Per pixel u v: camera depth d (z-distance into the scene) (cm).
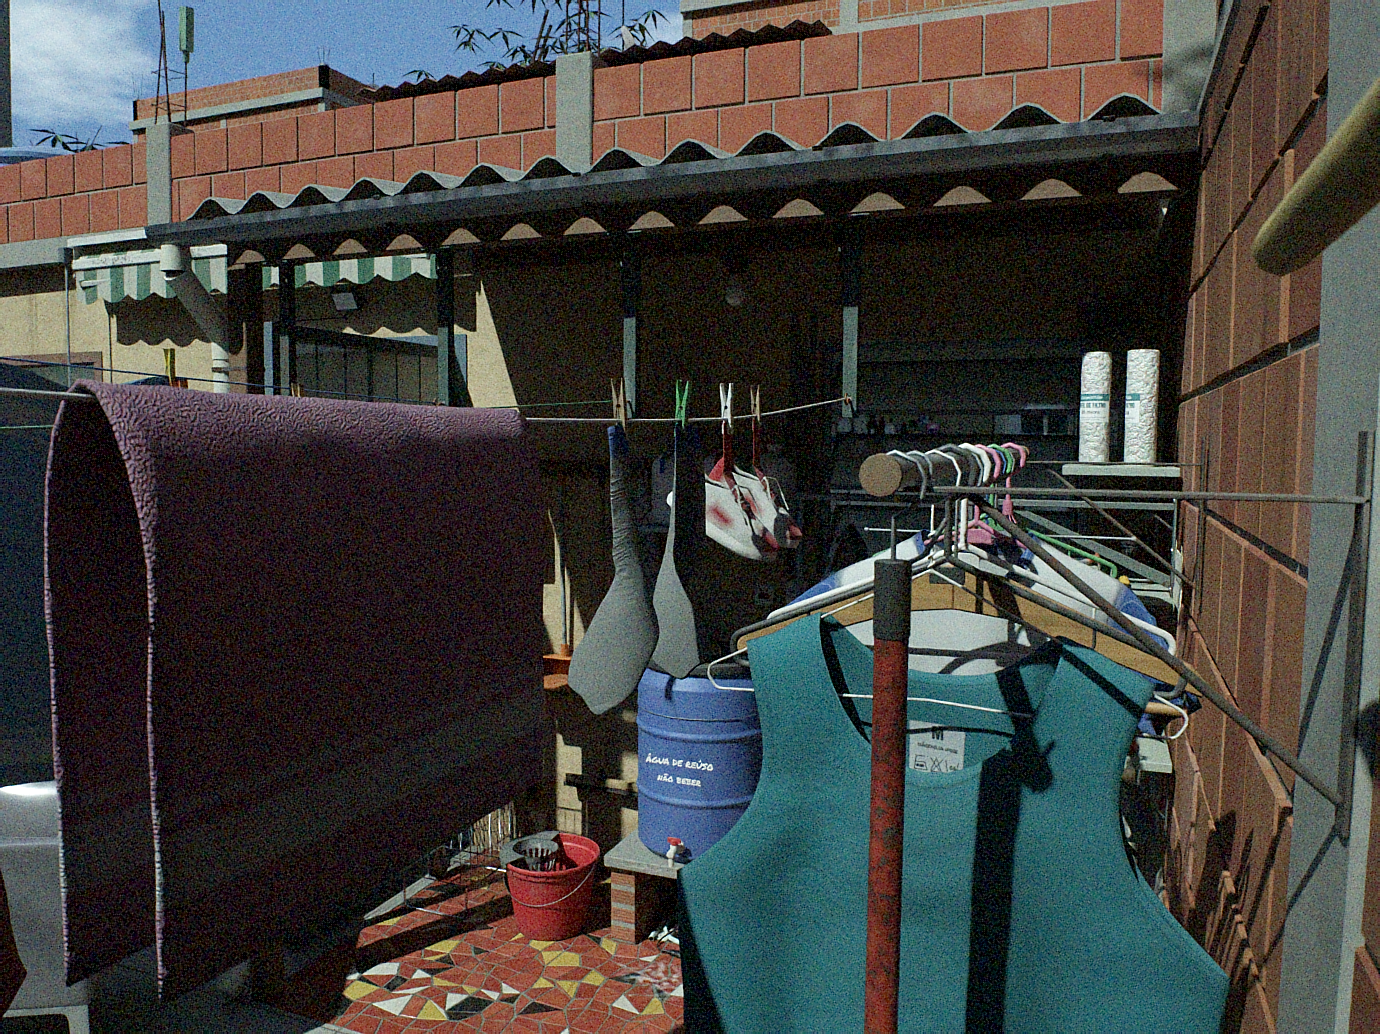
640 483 374.1
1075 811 77.3
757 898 88.8
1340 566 68.4
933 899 79.4
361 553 70.1
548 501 396.9
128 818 61.5
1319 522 75.4
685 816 327.5
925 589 97.3
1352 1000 62.2
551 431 394.1
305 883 65.7
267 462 63.0
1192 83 294.8
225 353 287.5
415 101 398.8
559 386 391.4
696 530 136.8
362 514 70.7
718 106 352.1
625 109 364.8
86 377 775.8
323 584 66.4
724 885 89.6
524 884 337.3
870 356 814.5
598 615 116.4
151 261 446.1
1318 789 64.0
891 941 67.1
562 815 404.7
